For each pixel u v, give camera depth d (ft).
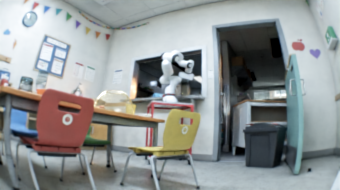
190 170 5.582
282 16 7.515
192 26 9.650
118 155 8.090
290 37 7.189
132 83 10.558
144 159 7.598
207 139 7.948
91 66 10.826
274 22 7.706
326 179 2.500
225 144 12.171
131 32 11.641
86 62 10.481
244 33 12.556
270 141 5.400
